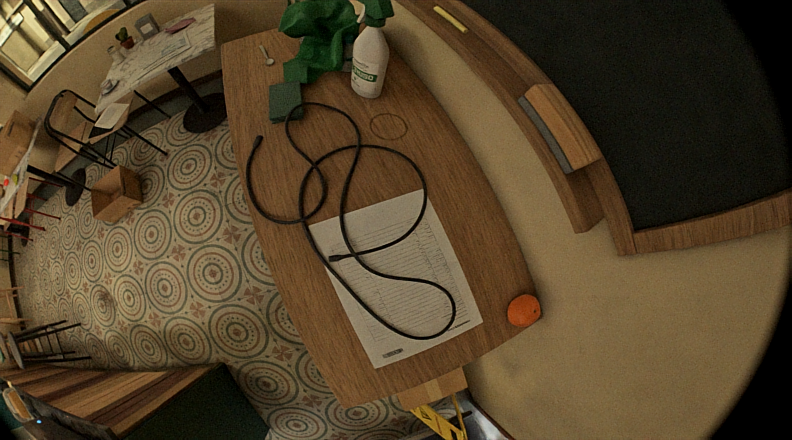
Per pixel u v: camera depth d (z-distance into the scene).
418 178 0.424
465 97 0.390
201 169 1.315
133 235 1.163
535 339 0.410
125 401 0.412
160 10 0.687
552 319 0.349
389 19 0.457
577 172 0.206
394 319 0.359
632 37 0.077
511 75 0.235
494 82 0.234
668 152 0.099
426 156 0.437
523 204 0.366
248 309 1.139
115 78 0.622
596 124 0.174
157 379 0.722
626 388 0.141
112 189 1.176
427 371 0.337
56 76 0.501
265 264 1.212
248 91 0.451
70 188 1.106
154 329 1.024
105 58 0.725
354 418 0.999
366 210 0.401
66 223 1.087
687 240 0.088
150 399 0.484
